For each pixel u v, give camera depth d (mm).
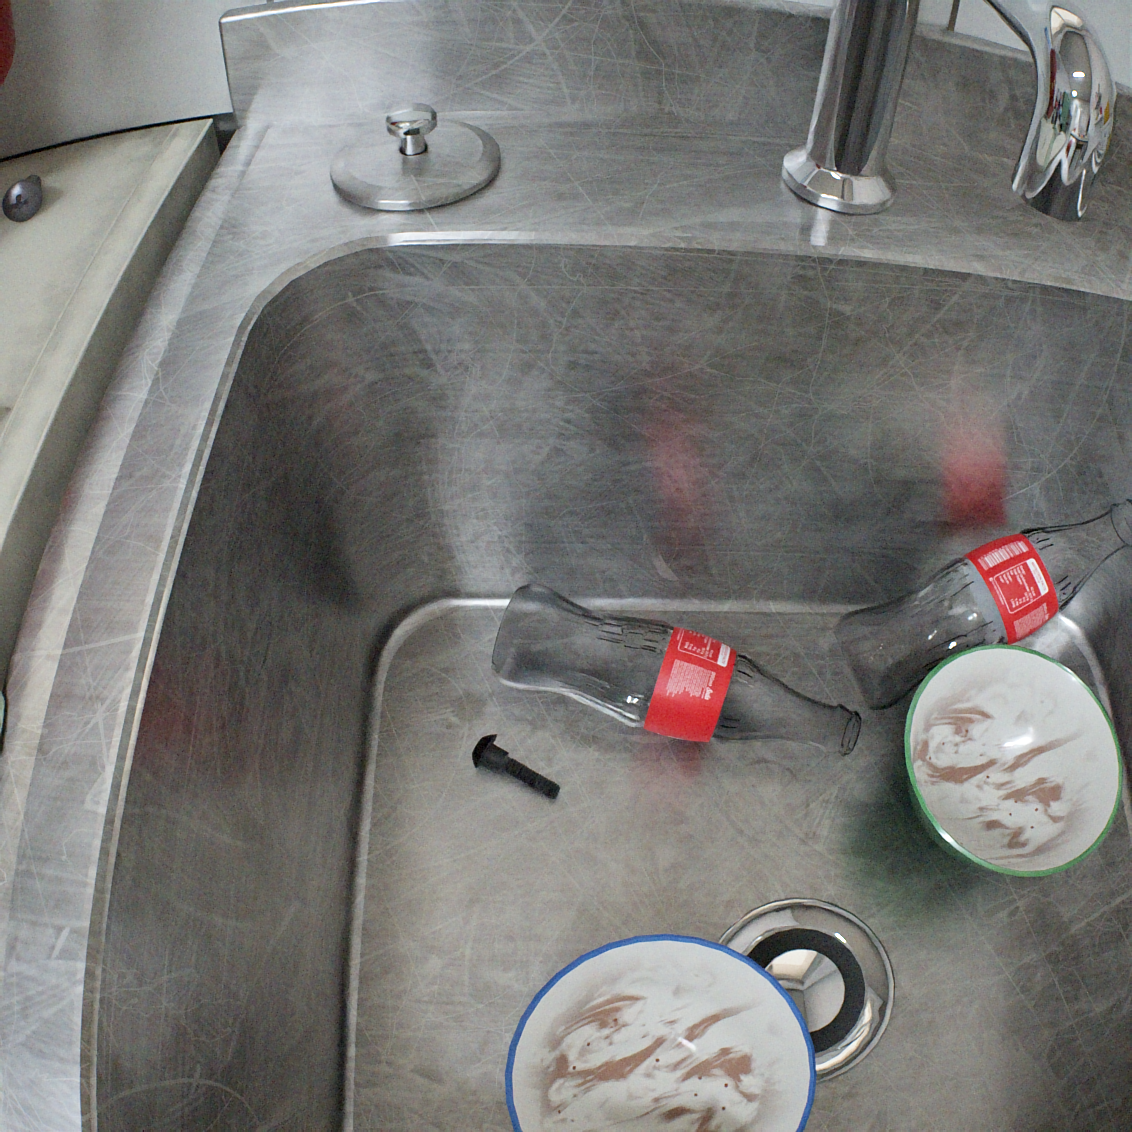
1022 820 415
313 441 356
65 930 177
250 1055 258
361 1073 355
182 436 260
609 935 395
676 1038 361
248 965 269
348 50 338
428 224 319
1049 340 345
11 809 192
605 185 335
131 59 341
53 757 201
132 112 367
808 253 320
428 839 419
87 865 187
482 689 463
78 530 238
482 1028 370
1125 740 443
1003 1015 368
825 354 358
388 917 397
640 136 358
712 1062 353
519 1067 315
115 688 213
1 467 252
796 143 362
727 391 375
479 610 489
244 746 284
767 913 400
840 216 331
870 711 460
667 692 413
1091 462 403
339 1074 350
